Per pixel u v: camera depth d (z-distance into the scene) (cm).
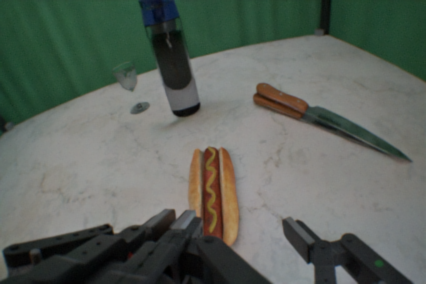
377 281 8.6
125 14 58.1
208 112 46.2
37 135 56.0
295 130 37.4
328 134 35.2
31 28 50.5
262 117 41.8
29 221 31.2
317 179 29.0
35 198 35.4
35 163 44.7
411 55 44.2
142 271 6.0
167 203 30.6
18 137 58.9
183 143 40.0
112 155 41.1
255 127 39.9
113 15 57.4
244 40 74.7
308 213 25.5
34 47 54.3
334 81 48.2
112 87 69.4
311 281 19.4
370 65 52.7
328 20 71.8
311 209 25.8
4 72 55.1
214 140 39.1
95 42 60.6
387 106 37.9
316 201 26.5
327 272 9.7
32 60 56.6
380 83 44.9
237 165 33.8
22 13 46.5
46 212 32.3
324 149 32.9
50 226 29.9
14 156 49.9
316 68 54.6
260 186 30.1
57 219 30.9
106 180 36.1
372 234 21.2
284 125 38.9
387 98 40.0
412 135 30.8
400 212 22.0
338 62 56.1
